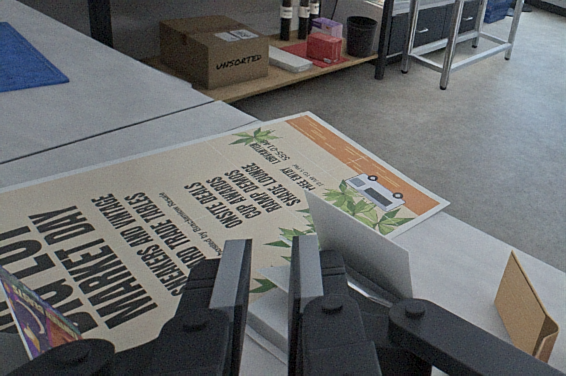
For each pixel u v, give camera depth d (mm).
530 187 2333
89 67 697
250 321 398
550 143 2786
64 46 733
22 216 446
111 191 498
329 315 114
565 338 465
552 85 3621
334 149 655
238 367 117
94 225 455
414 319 117
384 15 2863
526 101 3243
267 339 393
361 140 2359
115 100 640
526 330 425
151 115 629
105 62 719
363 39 2795
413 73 3225
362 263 434
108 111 616
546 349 387
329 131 691
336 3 3096
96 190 494
